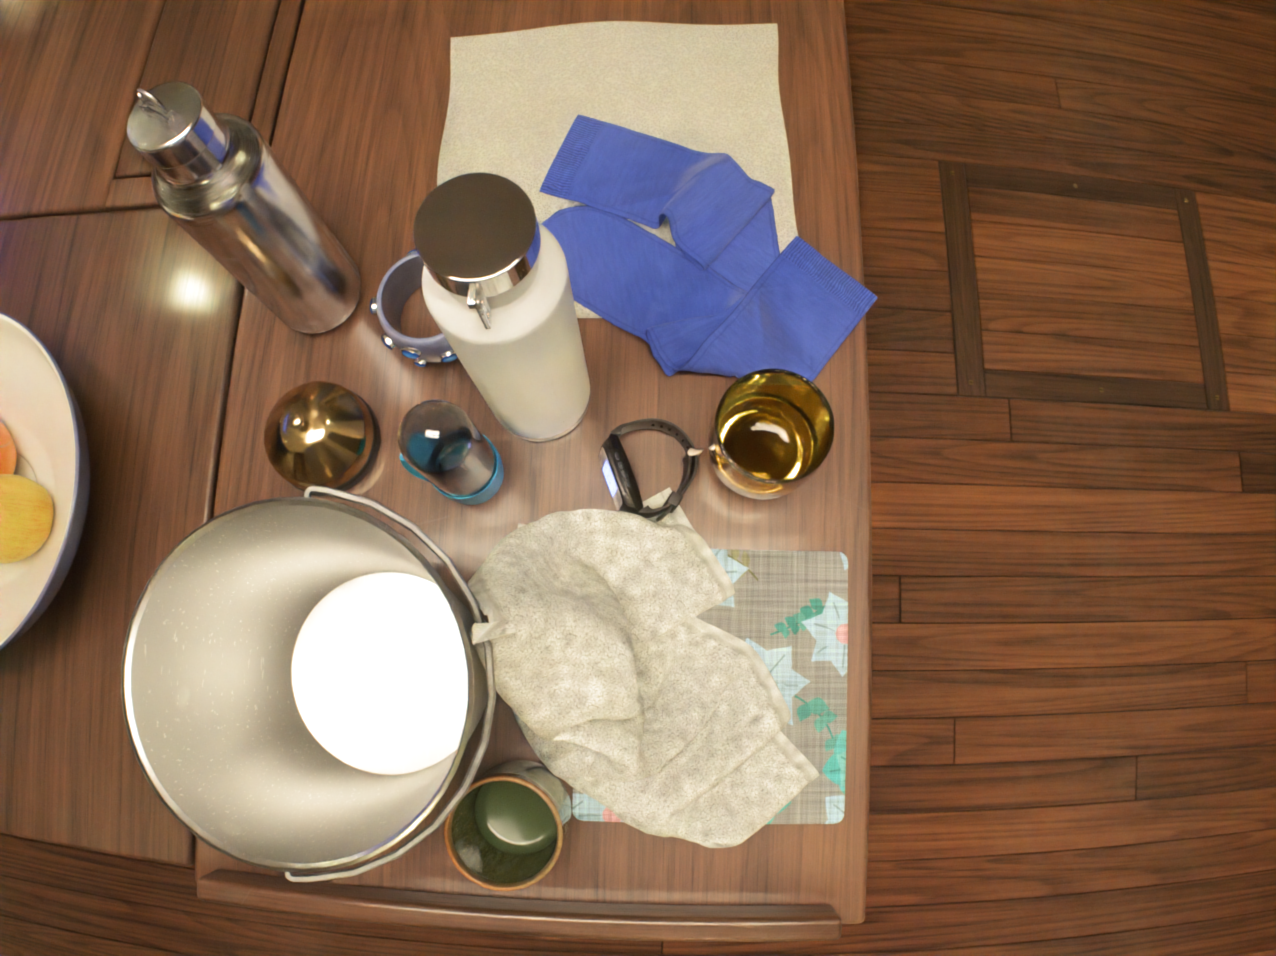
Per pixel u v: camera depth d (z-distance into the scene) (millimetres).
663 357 632
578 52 700
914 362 1574
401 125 689
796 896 577
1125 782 1428
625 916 544
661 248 661
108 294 661
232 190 450
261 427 639
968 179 1649
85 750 590
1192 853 1400
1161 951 1365
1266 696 1455
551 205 672
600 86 693
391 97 694
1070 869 1399
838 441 639
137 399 643
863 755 596
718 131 685
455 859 494
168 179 439
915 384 1566
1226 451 1554
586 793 575
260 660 559
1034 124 1678
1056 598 1492
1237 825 1408
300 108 693
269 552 502
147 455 635
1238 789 1422
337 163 682
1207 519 1521
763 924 541
